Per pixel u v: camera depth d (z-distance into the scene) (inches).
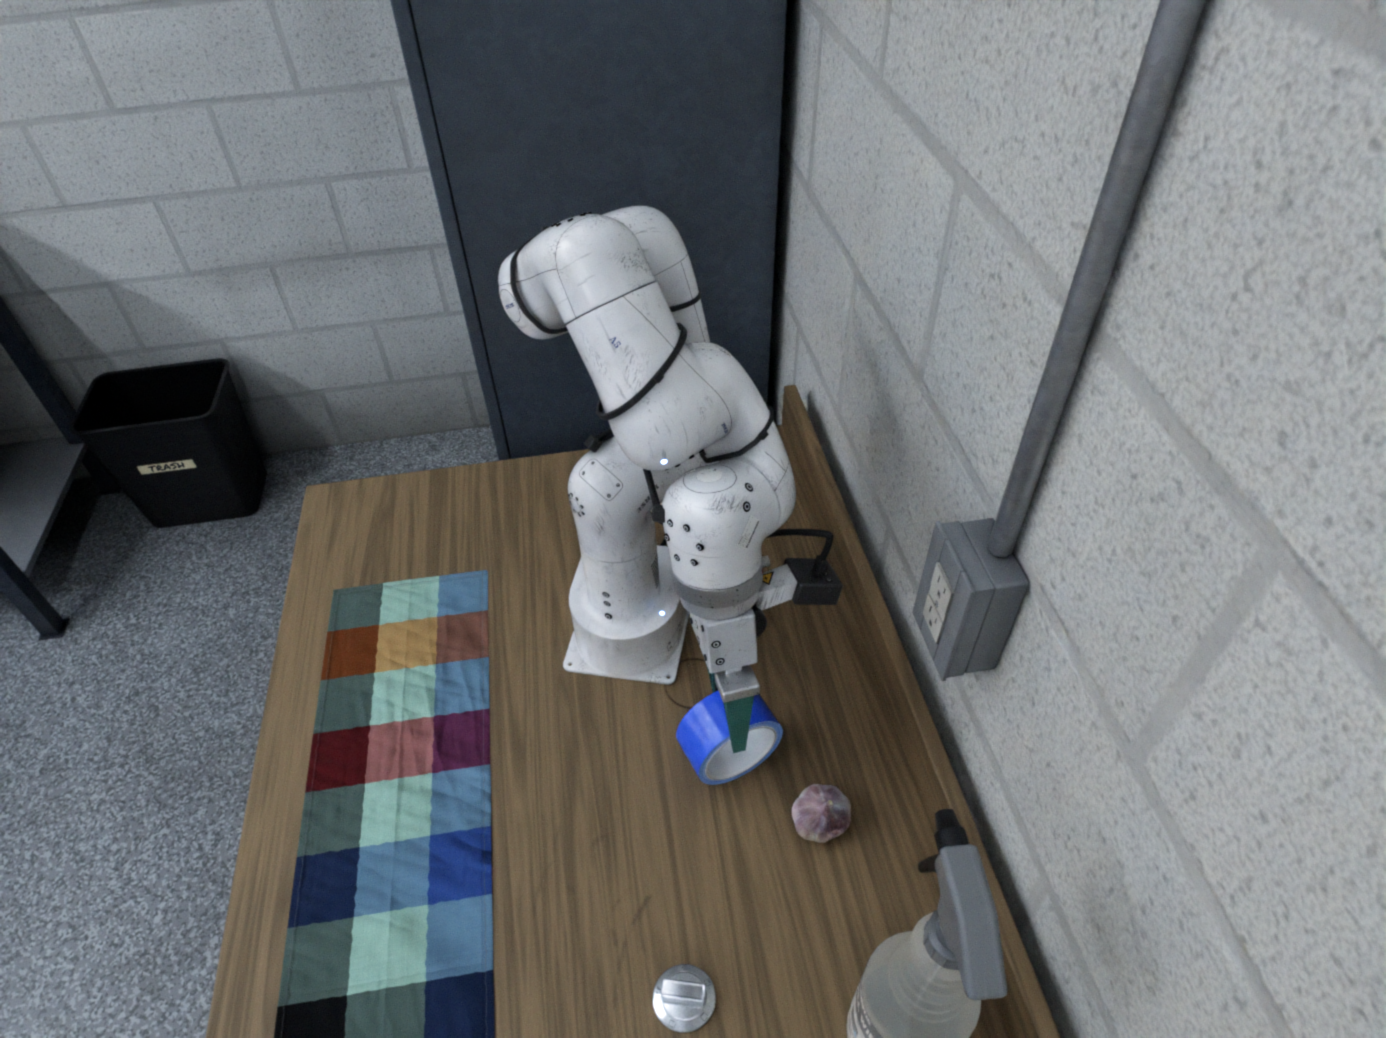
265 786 35.82
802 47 41.62
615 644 37.24
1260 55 15.06
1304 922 16.82
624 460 32.60
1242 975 18.87
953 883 20.65
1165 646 20.21
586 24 39.59
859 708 37.78
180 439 87.13
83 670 82.96
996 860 31.81
